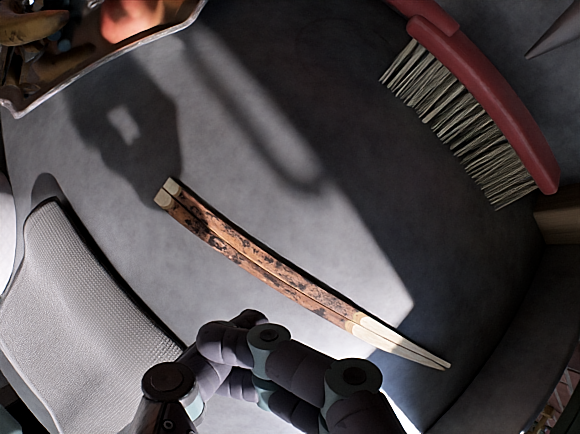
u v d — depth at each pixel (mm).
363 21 169
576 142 113
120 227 130
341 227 146
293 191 145
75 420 95
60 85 113
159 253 132
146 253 131
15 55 116
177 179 138
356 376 50
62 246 107
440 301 150
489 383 129
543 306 134
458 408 133
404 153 157
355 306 143
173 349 119
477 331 152
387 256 148
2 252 100
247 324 88
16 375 98
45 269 101
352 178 151
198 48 148
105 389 104
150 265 131
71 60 133
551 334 110
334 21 165
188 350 69
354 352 139
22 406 224
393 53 168
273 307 137
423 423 139
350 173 151
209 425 122
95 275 113
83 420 96
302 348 62
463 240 157
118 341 106
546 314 126
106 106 136
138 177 135
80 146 131
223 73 148
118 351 104
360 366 54
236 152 144
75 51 135
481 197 164
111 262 127
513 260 163
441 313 149
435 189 158
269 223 142
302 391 52
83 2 140
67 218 117
